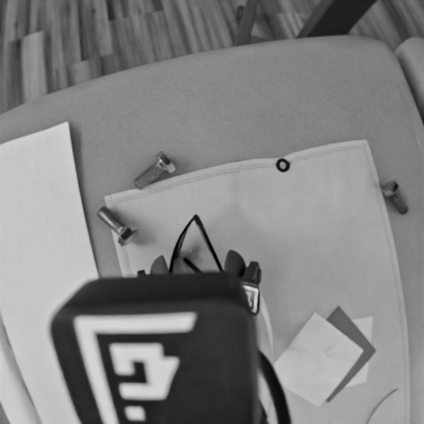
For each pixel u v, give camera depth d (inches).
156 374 3.11
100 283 3.66
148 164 12.44
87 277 11.64
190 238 12.34
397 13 43.86
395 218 13.68
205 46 38.00
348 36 15.14
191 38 37.88
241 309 3.03
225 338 3.07
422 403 13.10
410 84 16.54
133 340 3.06
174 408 3.17
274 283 12.59
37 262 11.42
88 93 12.61
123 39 36.73
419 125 14.71
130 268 11.94
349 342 12.71
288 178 13.07
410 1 45.06
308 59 13.99
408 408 12.91
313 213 13.07
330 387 12.41
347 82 14.12
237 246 12.54
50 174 11.82
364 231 13.33
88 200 12.01
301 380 12.29
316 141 13.46
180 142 12.71
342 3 22.59
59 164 11.83
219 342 3.07
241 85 13.36
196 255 12.12
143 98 12.76
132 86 12.80
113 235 11.97
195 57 13.65
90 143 12.28
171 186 12.44
